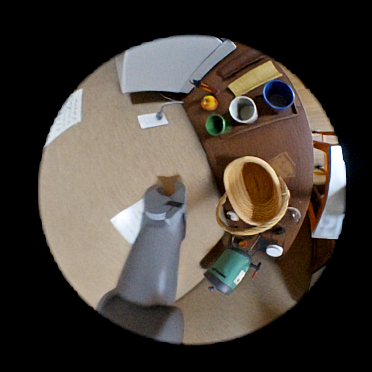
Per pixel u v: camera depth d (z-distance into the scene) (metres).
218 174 0.419
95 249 0.139
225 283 0.234
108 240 0.179
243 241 0.480
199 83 0.128
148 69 0.070
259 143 0.204
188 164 0.365
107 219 0.187
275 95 0.072
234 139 0.264
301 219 0.156
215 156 0.375
